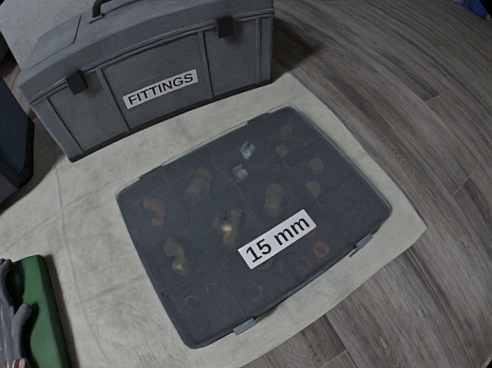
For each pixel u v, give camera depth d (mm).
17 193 441
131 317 325
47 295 311
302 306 328
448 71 616
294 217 331
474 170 422
